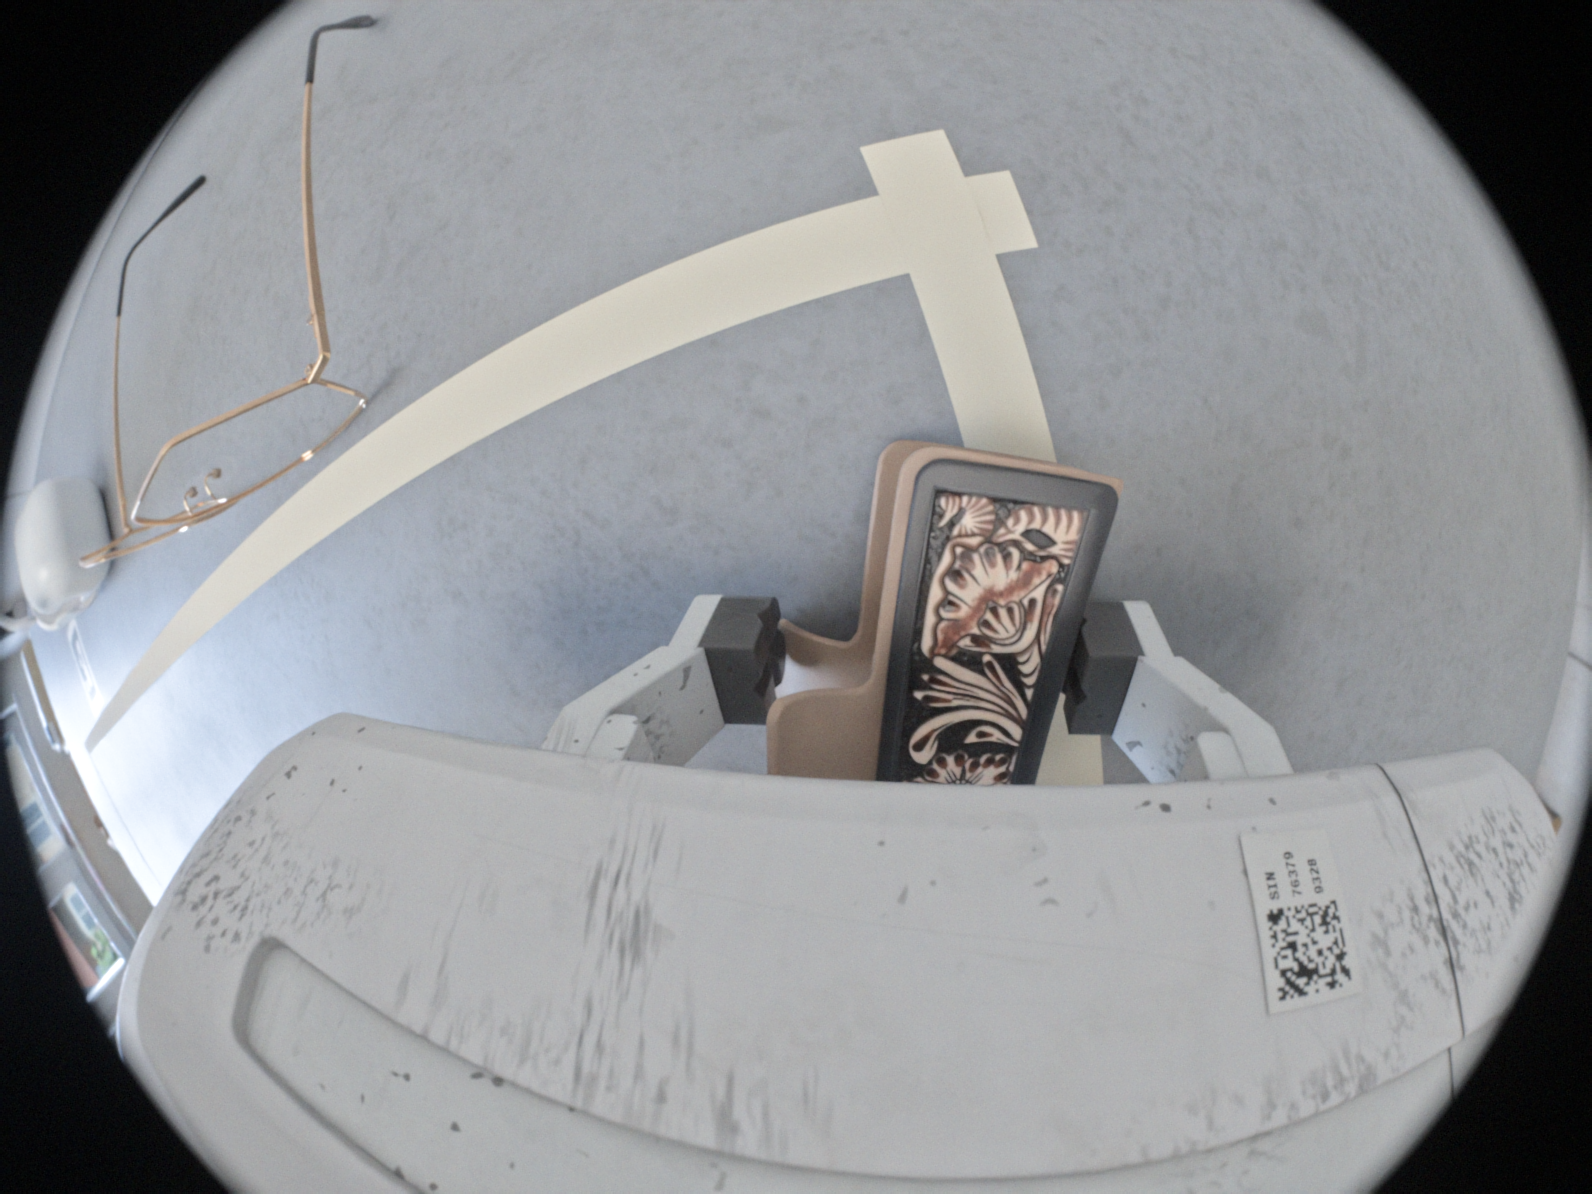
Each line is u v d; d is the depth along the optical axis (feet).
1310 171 0.217
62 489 0.328
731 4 0.237
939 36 0.236
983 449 0.334
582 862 0.169
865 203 0.290
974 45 0.236
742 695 0.321
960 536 0.257
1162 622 0.357
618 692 0.275
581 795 0.191
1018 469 0.244
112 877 2.558
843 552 0.367
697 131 0.280
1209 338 0.287
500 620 0.413
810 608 0.382
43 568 0.296
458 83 0.261
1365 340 0.257
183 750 0.601
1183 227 0.263
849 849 0.166
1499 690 0.318
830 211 0.294
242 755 0.551
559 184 0.297
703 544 0.375
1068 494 0.244
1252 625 0.348
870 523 0.331
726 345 0.330
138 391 0.377
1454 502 0.277
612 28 0.246
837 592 0.377
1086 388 0.313
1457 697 0.333
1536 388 0.197
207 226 0.297
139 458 0.412
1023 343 0.309
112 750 0.751
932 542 0.259
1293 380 0.284
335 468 0.384
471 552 0.396
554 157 0.289
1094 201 0.269
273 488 0.399
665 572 0.385
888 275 0.305
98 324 0.339
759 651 0.310
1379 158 0.185
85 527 0.391
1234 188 0.242
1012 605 0.265
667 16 0.242
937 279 0.302
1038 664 0.274
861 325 0.318
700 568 0.381
